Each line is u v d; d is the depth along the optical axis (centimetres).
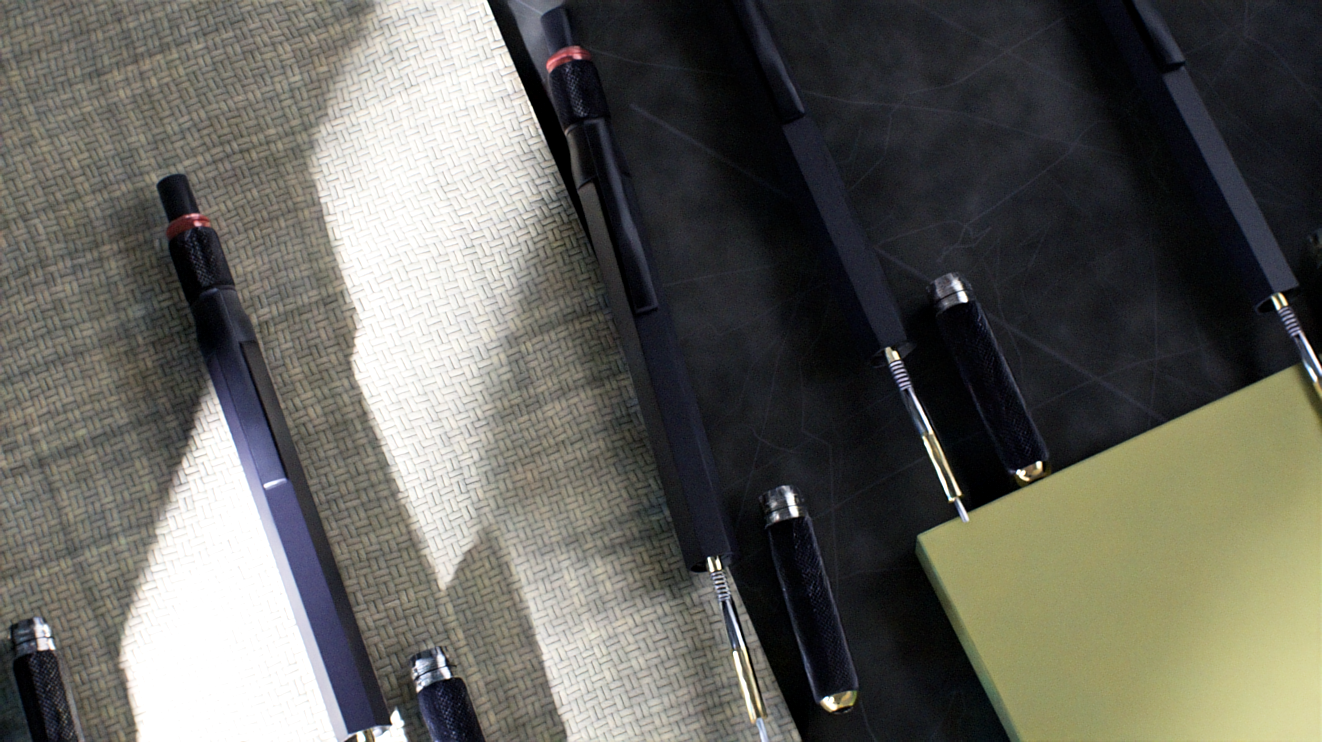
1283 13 68.7
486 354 67.1
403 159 68.3
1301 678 64.0
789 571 65.1
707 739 64.8
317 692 65.3
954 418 66.6
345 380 67.0
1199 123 66.8
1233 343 66.8
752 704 64.2
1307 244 66.9
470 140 68.3
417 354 67.1
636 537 66.0
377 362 67.1
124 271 67.8
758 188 68.0
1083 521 64.9
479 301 67.4
